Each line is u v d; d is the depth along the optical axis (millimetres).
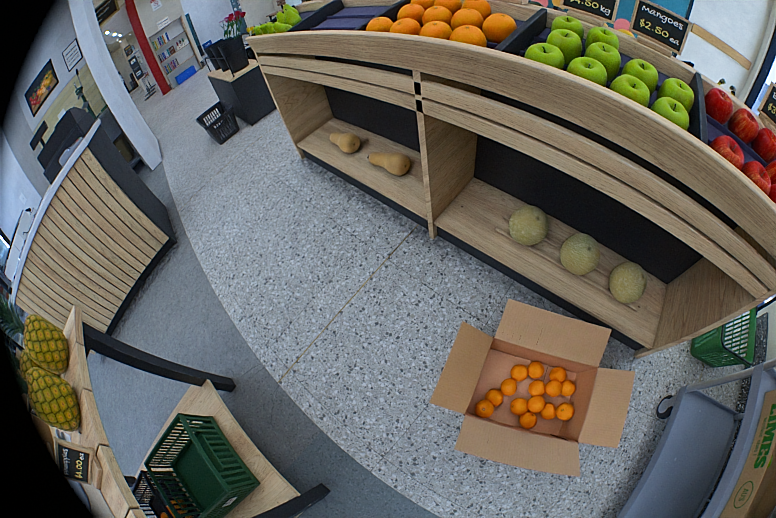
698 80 327
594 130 403
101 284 693
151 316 913
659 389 717
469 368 684
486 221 1045
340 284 1045
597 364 673
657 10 329
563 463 481
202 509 316
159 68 2993
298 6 894
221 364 829
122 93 1149
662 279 847
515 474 630
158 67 2957
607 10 412
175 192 1456
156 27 2332
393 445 708
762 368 273
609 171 446
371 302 1001
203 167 1578
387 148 1313
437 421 755
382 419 760
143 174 1703
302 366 856
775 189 212
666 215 412
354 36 531
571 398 747
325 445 695
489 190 1133
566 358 698
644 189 416
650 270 867
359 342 914
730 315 396
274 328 936
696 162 292
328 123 1489
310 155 1426
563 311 948
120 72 6511
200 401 586
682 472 397
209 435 468
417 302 998
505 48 416
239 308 978
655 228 742
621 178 437
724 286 470
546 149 510
